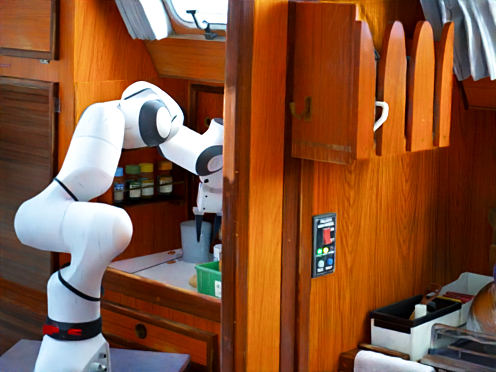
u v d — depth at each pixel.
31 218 2.215
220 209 2.979
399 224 2.390
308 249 2.117
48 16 2.980
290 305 2.101
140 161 3.116
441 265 2.540
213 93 3.210
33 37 3.025
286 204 2.071
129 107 2.455
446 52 2.193
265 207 2.021
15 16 3.075
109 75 3.043
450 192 2.546
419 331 2.268
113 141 2.344
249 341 2.010
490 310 2.237
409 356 2.227
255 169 1.992
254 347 2.022
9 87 3.109
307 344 2.135
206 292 2.712
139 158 3.113
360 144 1.988
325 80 2.017
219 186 2.930
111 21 3.034
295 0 2.050
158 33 2.979
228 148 1.963
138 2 2.943
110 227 2.194
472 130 2.604
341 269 2.236
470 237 2.635
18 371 2.281
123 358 2.422
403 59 2.076
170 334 2.705
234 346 1.981
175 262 3.082
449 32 2.196
